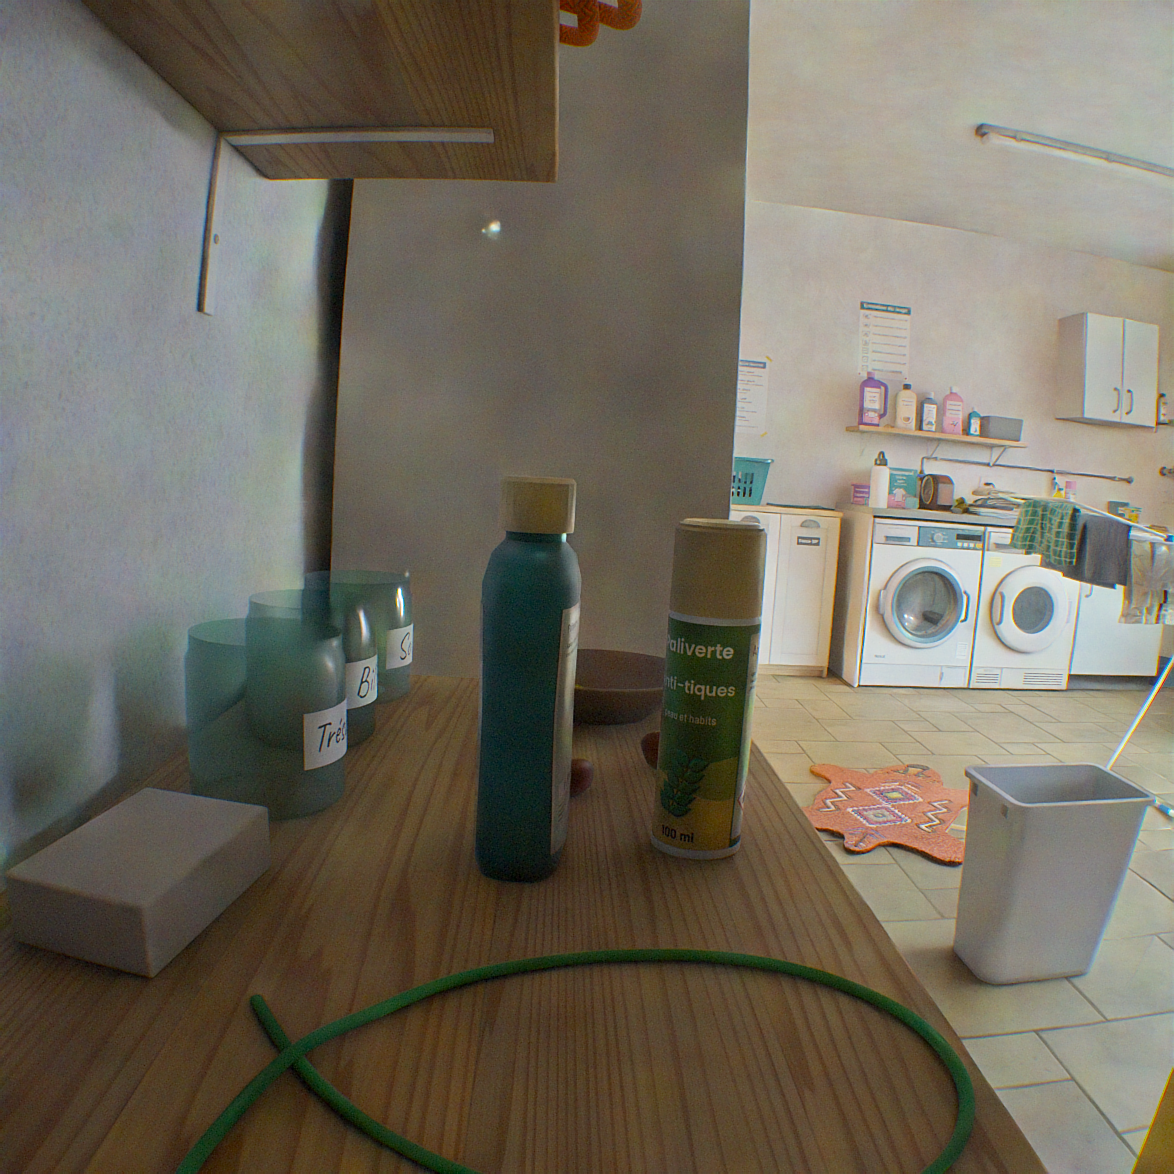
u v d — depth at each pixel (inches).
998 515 175.98
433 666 35.56
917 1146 8.39
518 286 33.69
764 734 144.44
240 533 26.41
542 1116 8.96
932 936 78.19
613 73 32.60
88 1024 9.46
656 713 26.10
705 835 16.08
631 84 32.68
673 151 33.11
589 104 32.76
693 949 12.52
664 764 16.37
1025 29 95.19
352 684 20.94
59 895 10.69
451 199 33.14
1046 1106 52.32
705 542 15.50
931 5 94.02
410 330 33.80
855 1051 10.25
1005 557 177.23
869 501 178.18
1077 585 178.52
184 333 20.82
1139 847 97.49
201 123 19.81
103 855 11.79
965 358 195.14
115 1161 7.30
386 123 20.76
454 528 34.86
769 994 11.64
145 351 18.74
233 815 13.85
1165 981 67.02
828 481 198.13
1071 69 103.27
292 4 14.18
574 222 33.41
